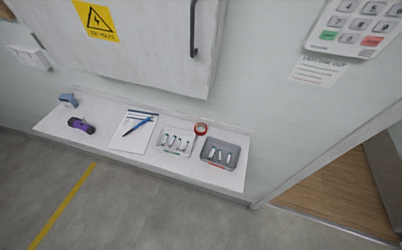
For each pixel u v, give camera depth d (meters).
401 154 1.420
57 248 1.188
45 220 1.280
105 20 0.350
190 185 1.381
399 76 0.381
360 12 0.298
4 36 0.650
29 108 1.112
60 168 1.512
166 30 0.330
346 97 0.447
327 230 1.318
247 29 0.390
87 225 1.268
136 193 1.414
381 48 0.330
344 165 1.648
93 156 1.545
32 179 1.450
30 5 0.378
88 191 1.408
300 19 0.349
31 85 0.875
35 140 1.654
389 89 0.406
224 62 0.470
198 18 0.296
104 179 1.471
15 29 0.606
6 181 1.436
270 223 1.325
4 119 1.430
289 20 0.355
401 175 1.379
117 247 1.198
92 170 1.513
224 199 1.401
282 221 1.337
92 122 0.684
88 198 1.376
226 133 0.681
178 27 0.318
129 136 0.646
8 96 1.056
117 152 0.611
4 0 0.528
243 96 0.542
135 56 0.399
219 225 1.302
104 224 1.275
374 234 1.323
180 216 1.327
